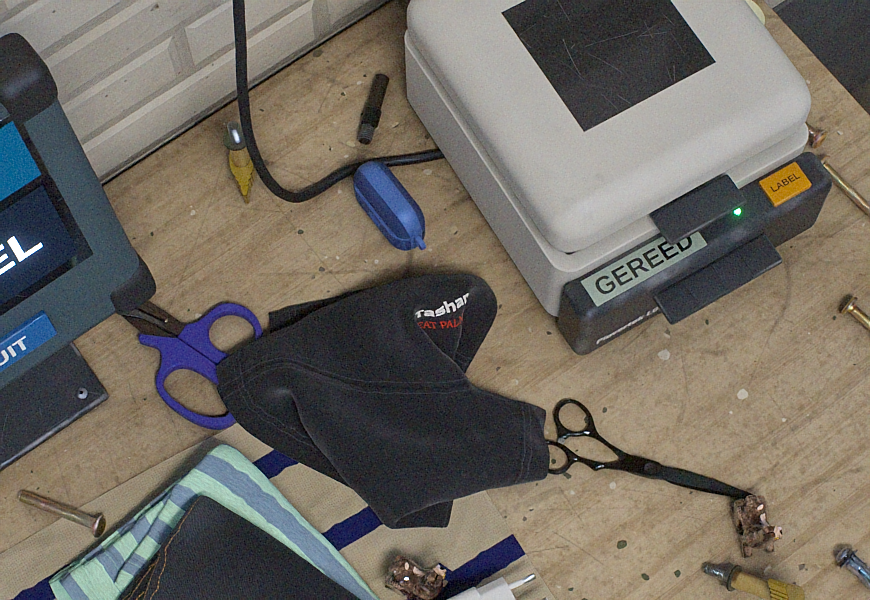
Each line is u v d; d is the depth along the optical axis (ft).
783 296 4.157
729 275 3.972
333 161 4.292
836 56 7.238
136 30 3.845
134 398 4.087
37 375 4.081
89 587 3.871
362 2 4.402
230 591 3.789
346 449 3.947
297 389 3.958
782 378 4.086
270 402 4.029
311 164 4.290
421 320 4.013
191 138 4.318
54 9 3.598
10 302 3.581
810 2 6.492
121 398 4.087
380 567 3.939
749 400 4.068
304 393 3.962
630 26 3.849
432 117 4.162
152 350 4.128
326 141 4.311
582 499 3.991
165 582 3.790
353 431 3.966
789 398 4.068
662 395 4.075
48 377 4.079
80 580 3.872
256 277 4.189
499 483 3.965
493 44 3.838
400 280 4.044
